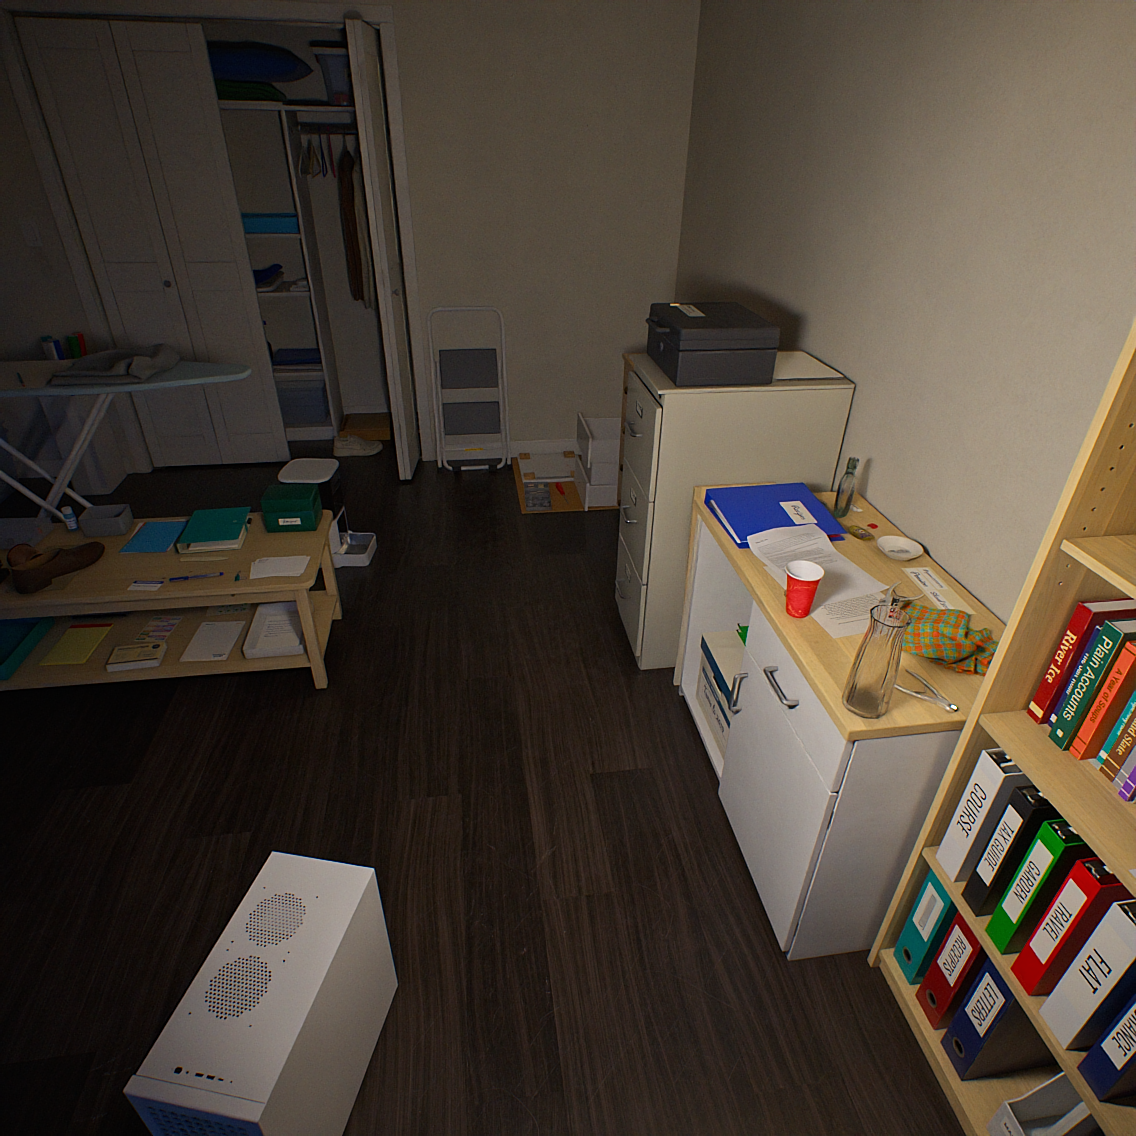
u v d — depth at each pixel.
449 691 2.431
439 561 3.156
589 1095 1.422
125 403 3.695
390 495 3.711
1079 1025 1.080
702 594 2.219
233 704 2.360
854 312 2.097
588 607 2.872
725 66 2.941
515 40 3.149
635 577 2.441
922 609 1.592
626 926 1.725
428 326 3.685
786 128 2.446
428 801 2.034
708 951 1.676
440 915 1.741
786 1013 1.561
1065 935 1.096
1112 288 1.266
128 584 2.150
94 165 3.198
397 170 3.331
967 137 1.596
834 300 2.204
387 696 2.405
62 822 1.953
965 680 1.389
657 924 1.730
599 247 3.646
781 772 1.581
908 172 1.809
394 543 3.286
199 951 1.656
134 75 3.049
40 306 3.419
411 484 3.829
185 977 1.605
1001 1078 1.397
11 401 3.621
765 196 2.643
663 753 2.205
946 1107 1.414
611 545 3.302
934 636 1.487
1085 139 1.301
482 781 2.099
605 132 3.383
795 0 2.328
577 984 1.606
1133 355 0.912
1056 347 1.393
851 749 1.303
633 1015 1.551
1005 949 1.233
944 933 1.451
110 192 3.258
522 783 2.096
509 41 3.148
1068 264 1.354
